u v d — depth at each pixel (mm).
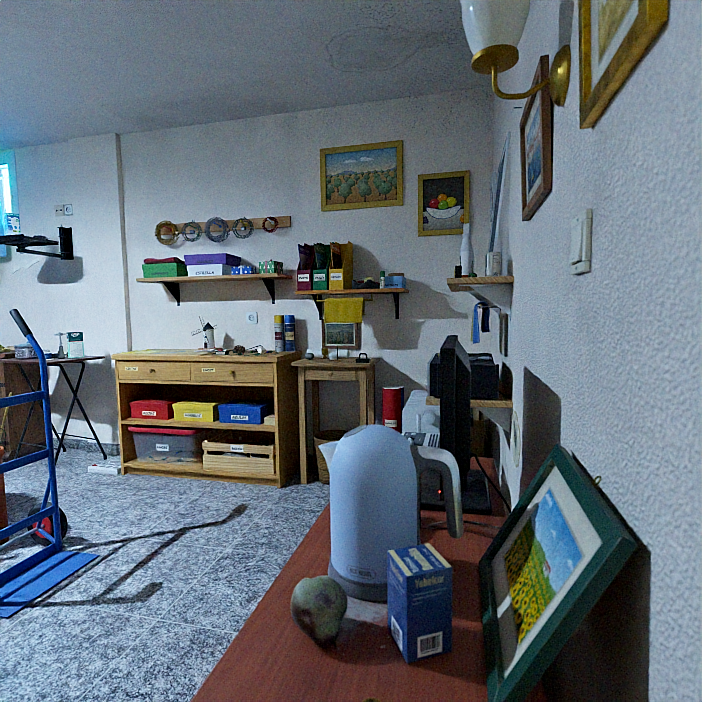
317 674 532
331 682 520
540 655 442
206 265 2826
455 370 819
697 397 329
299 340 2971
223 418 2760
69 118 2892
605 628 534
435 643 554
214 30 2017
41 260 3420
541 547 581
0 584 1714
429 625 549
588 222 599
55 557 1905
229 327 3087
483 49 764
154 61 2256
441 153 2653
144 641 1417
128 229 3213
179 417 2835
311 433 3008
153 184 3133
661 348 389
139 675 1283
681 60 357
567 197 742
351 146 2754
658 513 393
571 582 471
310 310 2934
